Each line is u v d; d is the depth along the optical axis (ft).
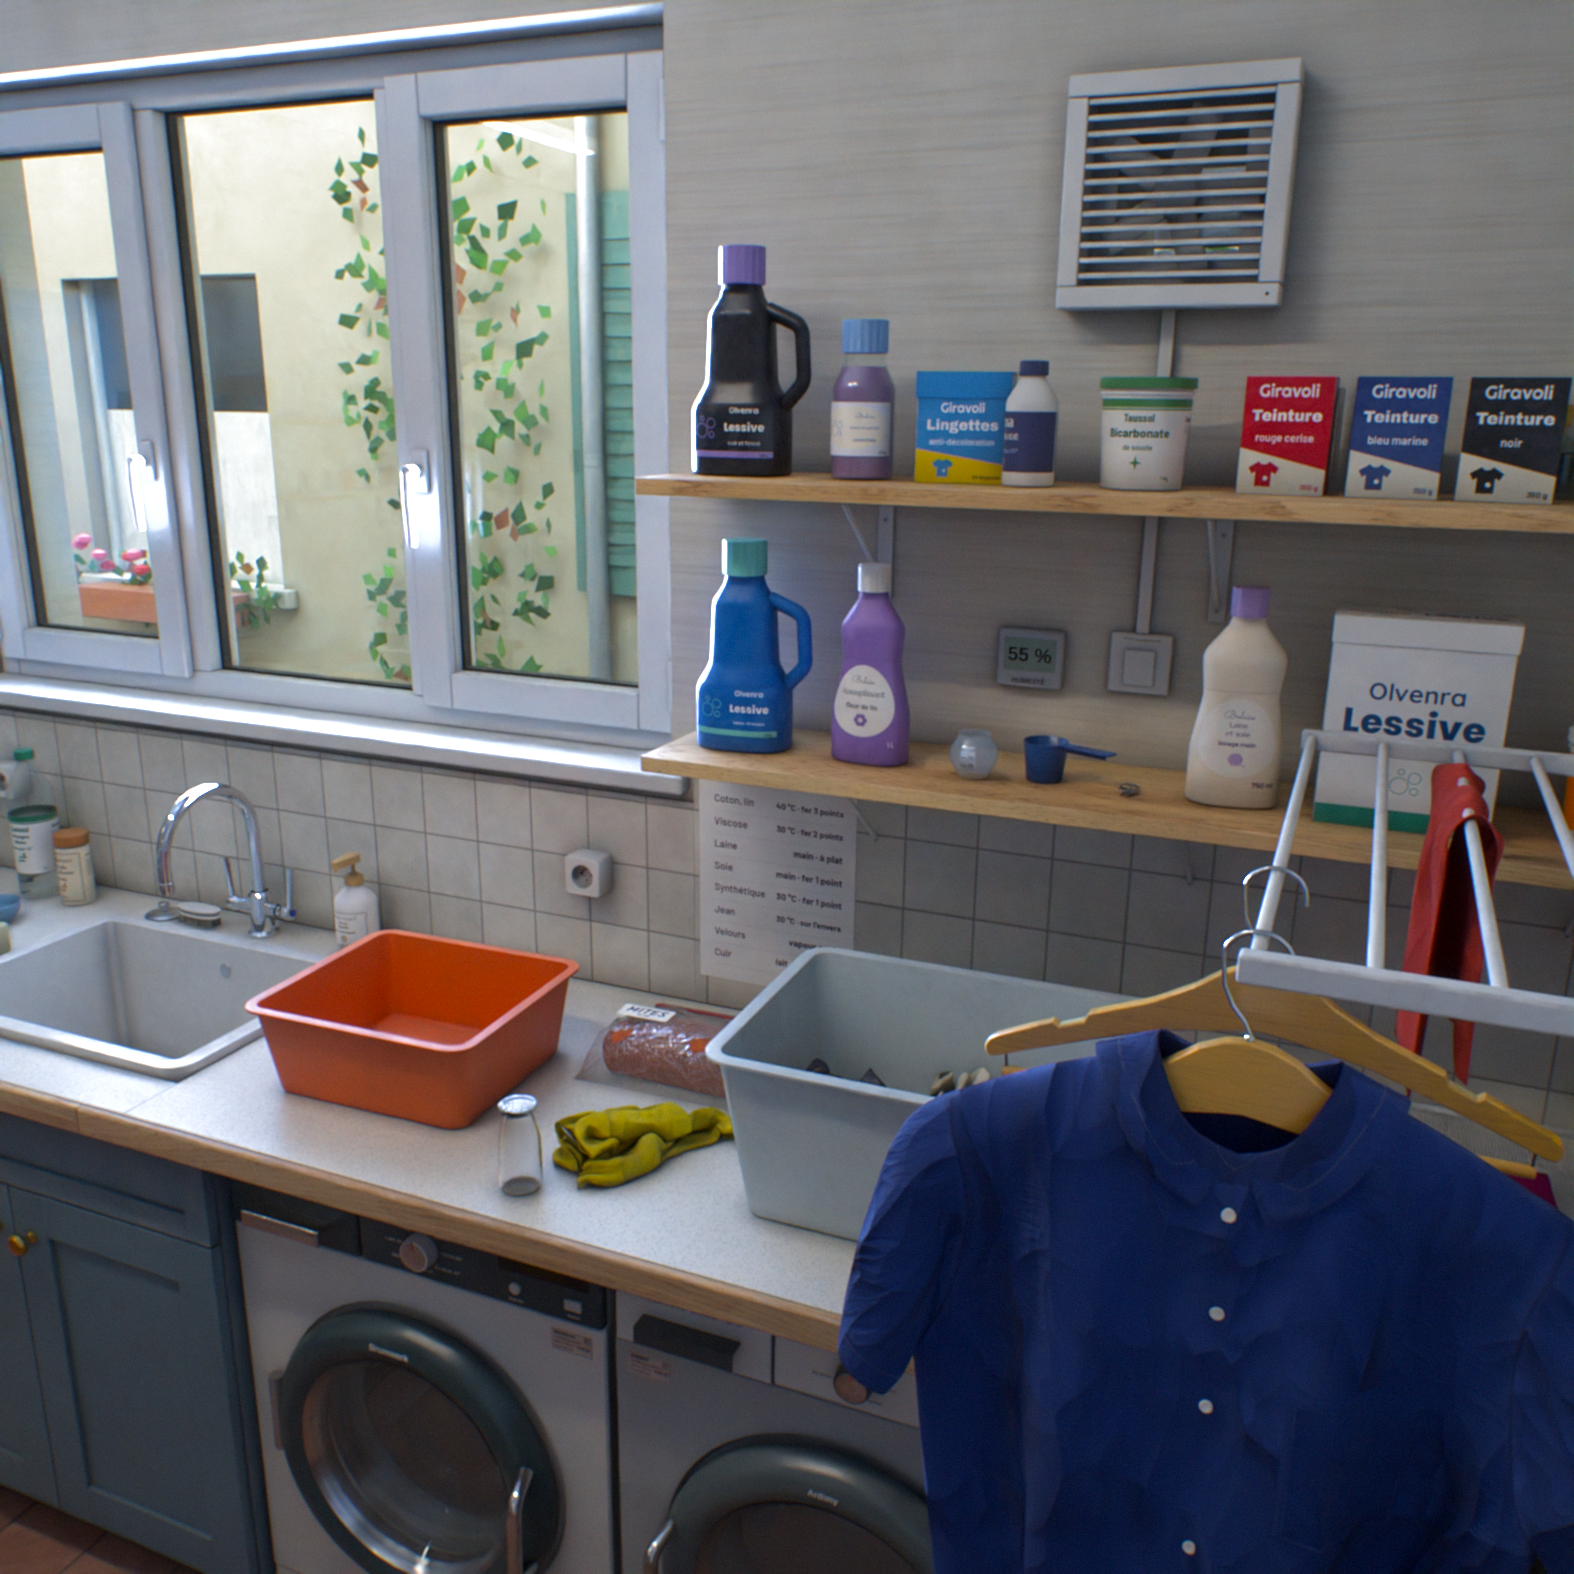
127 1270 6.551
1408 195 5.128
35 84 7.826
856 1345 3.424
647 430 6.855
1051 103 5.531
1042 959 6.446
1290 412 5.048
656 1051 6.333
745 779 5.940
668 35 6.074
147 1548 7.430
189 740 8.261
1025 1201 3.298
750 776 5.926
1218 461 5.621
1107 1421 3.273
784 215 6.071
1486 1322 2.930
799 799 6.736
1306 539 5.563
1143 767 6.028
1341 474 5.453
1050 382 5.803
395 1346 5.867
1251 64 5.051
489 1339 5.843
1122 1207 3.154
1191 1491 3.259
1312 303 5.343
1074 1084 3.156
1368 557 5.490
